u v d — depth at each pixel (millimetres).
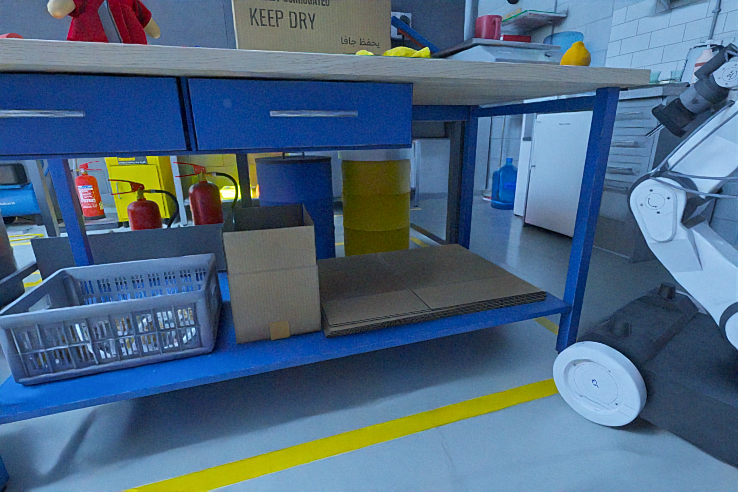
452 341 1273
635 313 1056
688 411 793
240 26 858
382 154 1756
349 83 731
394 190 1844
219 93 666
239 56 612
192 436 889
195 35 1201
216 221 1857
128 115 633
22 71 585
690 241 847
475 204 3647
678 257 881
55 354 841
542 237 2489
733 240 2005
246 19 858
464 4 1443
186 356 873
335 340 937
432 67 718
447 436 877
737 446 736
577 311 1119
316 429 904
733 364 857
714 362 865
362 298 1102
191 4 1175
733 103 748
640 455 817
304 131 730
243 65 617
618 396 862
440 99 1214
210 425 921
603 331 926
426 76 719
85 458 832
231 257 856
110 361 822
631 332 917
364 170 1800
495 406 968
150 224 1767
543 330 1334
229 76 668
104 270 1020
